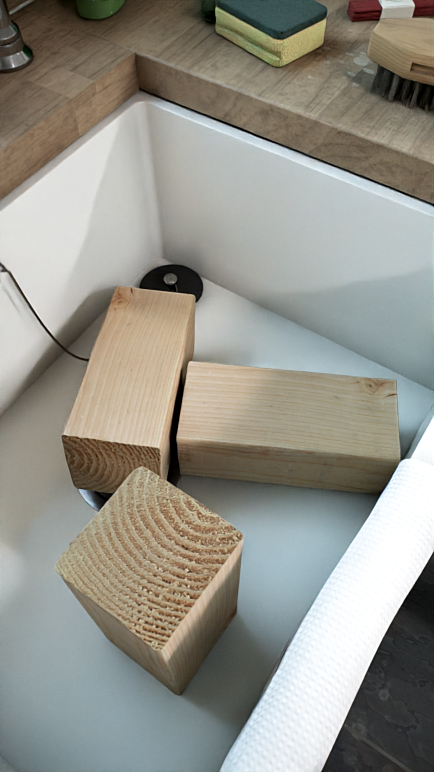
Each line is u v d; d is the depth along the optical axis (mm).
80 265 675
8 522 613
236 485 632
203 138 618
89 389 566
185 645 418
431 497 380
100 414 547
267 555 592
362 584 353
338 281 653
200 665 537
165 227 758
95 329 745
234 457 584
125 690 529
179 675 463
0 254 564
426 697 1094
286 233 647
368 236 587
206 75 577
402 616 1170
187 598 371
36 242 597
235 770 308
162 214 744
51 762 501
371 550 365
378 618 345
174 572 380
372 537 370
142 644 378
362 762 1042
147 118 643
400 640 1147
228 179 639
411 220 547
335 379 595
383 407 579
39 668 539
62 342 714
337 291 665
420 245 560
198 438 563
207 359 720
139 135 657
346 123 535
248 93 562
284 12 573
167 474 603
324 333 729
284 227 642
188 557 386
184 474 633
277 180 602
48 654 546
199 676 535
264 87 566
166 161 673
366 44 604
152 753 504
